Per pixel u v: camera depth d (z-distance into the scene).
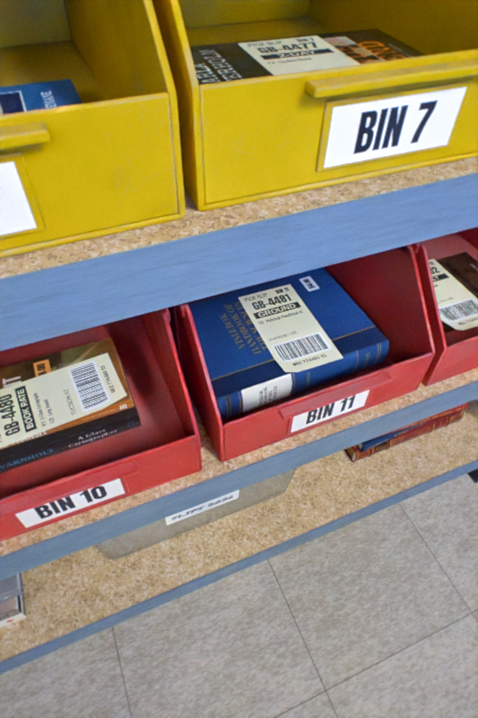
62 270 0.269
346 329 0.619
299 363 0.578
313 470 0.892
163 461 0.489
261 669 0.800
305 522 0.826
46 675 0.790
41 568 0.769
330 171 0.321
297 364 0.577
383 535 0.953
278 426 0.535
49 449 0.530
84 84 0.437
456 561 0.922
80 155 0.248
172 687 0.782
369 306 0.655
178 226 0.296
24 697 0.770
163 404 0.591
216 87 0.254
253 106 0.269
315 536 0.848
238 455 0.547
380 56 0.416
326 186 0.330
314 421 0.556
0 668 0.697
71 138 0.241
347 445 0.610
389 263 0.587
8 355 0.640
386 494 0.862
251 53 0.415
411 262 0.548
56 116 0.231
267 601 0.870
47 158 0.243
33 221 0.261
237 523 0.823
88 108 0.234
